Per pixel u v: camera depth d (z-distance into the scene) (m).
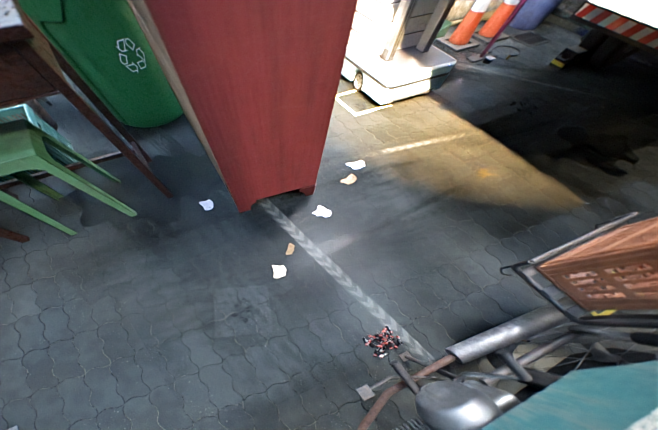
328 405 0.841
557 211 1.189
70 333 0.938
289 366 0.892
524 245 1.109
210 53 0.478
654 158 1.341
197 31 0.437
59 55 0.772
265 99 0.618
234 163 0.816
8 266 1.054
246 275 1.041
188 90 0.533
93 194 0.960
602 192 1.239
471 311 0.980
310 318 0.966
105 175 1.186
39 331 0.940
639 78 1.655
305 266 1.060
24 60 0.548
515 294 1.011
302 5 0.451
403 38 1.336
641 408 0.351
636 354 0.613
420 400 0.604
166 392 0.855
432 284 1.028
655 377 0.392
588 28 1.803
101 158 1.109
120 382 0.868
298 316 0.969
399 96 1.451
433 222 1.159
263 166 0.883
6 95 0.594
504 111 1.503
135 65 1.100
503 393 0.550
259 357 0.905
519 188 1.248
